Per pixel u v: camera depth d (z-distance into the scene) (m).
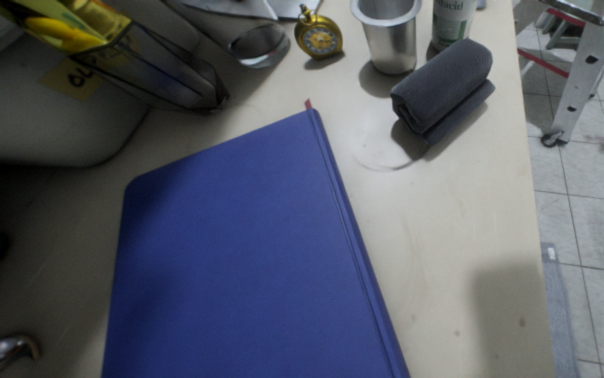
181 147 0.190
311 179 0.158
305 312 0.123
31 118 0.141
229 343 0.117
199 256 0.136
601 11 0.609
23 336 0.130
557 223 0.950
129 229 0.144
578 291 0.837
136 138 0.194
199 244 0.139
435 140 0.165
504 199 0.167
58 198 0.170
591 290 0.838
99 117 0.172
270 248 0.138
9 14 0.106
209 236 0.141
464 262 0.148
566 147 1.115
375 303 0.124
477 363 0.125
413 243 0.153
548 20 1.438
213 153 0.168
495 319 0.134
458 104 0.174
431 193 0.169
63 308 0.138
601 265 0.876
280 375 0.111
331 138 0.192
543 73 1.347
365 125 0.198
